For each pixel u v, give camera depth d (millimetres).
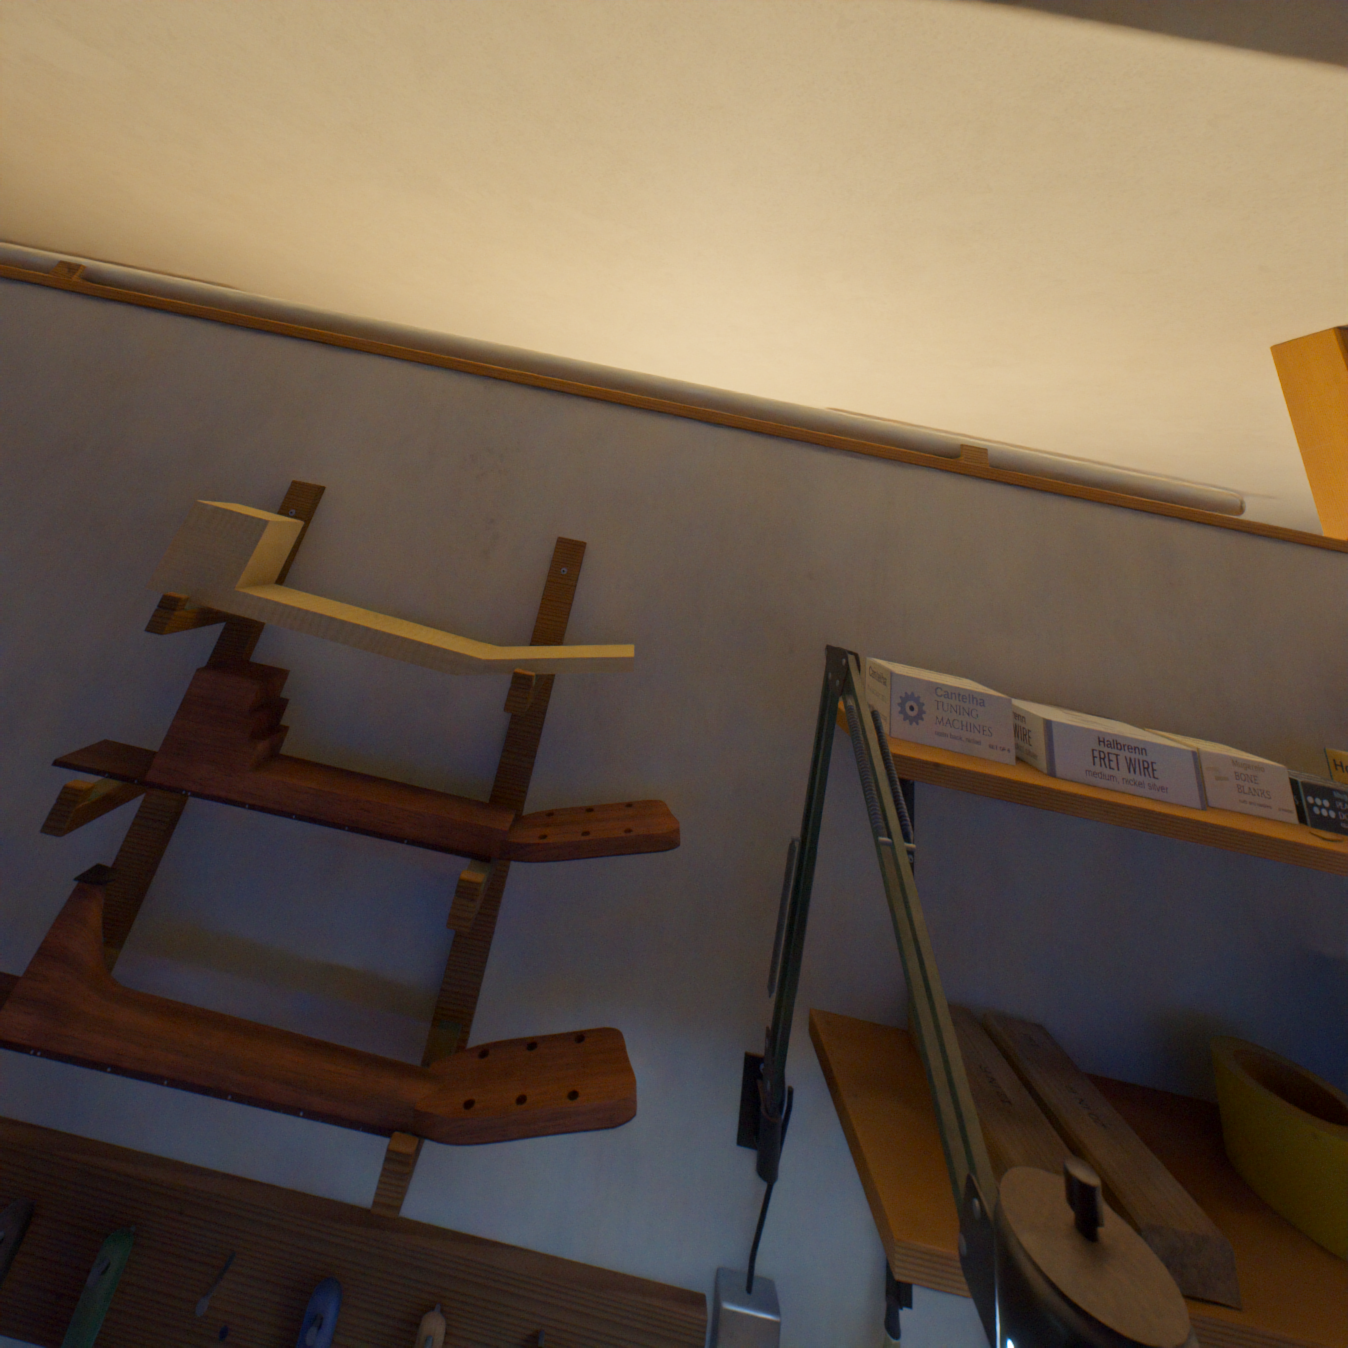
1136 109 675
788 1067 582
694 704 711
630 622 745
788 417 896
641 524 797
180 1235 505
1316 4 532
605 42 738
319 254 1676
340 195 1293
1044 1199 241
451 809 581
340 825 558
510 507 797
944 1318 521
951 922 637
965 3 596
